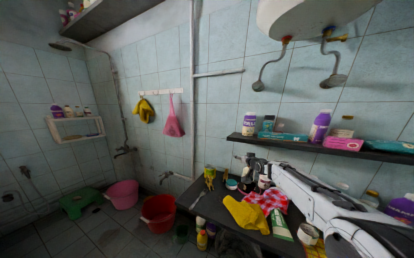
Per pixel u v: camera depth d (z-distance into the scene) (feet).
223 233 3.066
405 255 0.181
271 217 1.652
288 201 1.719
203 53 2.314
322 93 1.712
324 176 1.987
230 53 2.102
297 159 2.097
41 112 3.651
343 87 1.603
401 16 1.267
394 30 1.309
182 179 3.689
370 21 1.362
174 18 2.401
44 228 3.692
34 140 3.632
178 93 2.846
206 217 1.714
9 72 3.099
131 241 3.352
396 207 1.542
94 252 3.093
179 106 2.943
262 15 1.216
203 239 3.022
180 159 3.473
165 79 2.903
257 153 2.390
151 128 3.672
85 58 4.274
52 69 3.685
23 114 3.388
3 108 3.116
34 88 3.467
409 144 1.285
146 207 3.788
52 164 4.040
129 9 2.598
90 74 4.379
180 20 2.358
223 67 2.221
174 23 2.431
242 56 2.032
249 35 1.906
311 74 1.708
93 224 3.828
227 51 2.115
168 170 3.883
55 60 3.703
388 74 1.409
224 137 2.623
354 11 1.056
